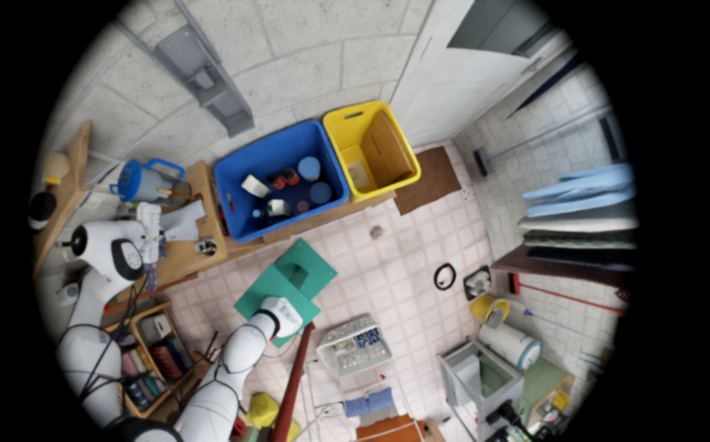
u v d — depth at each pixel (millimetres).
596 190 257
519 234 1047
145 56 157
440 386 1404
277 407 1327
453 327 1413
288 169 839
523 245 926
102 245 191
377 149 774
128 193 315
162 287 980
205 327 1413
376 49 367
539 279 904
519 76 518
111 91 163
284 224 595
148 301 1338
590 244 312
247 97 407
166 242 565
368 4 225
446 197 1428
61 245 272
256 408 1189
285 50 305
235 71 307
